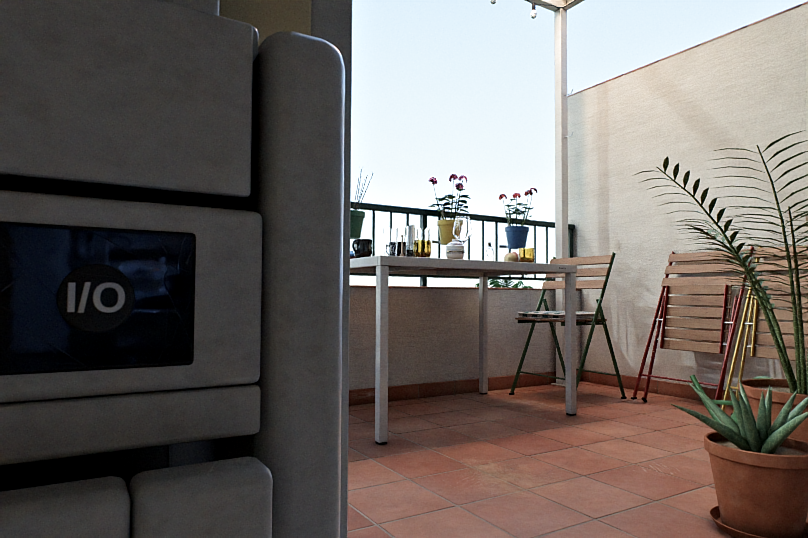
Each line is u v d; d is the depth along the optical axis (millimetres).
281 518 170
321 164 179
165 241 154
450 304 3232
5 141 137
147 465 201
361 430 2351
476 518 1427
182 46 159
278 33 178
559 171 3630
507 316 3455
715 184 3030
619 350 3526
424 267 2483
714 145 3040
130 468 198
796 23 2710
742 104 2918
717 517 1425
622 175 3540
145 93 154
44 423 139
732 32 2970
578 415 2675
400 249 2586
